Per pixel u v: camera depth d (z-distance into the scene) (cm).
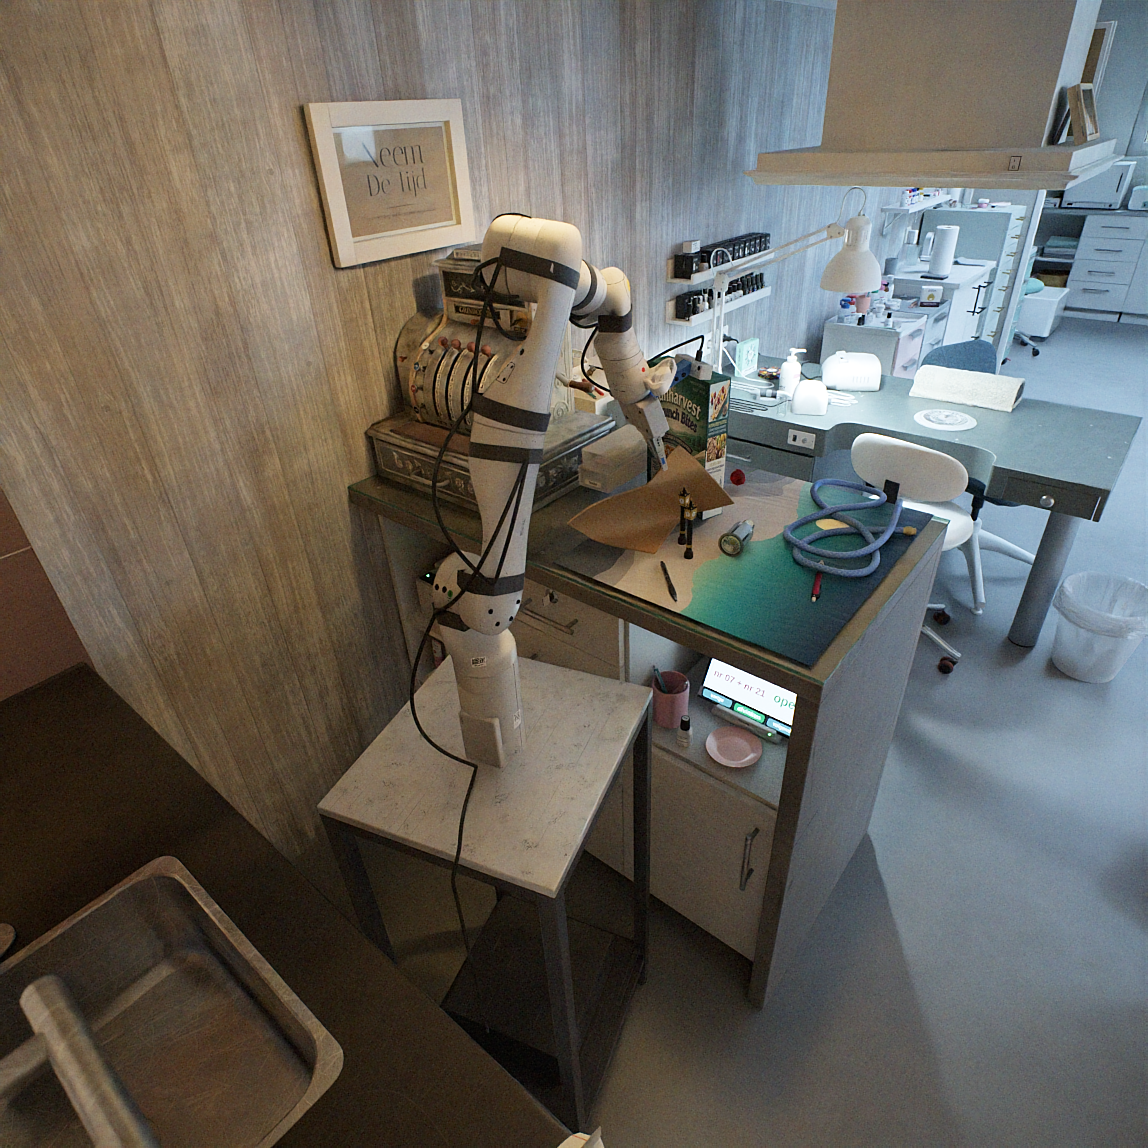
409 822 100.7
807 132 297.2
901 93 198.0
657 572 137.4
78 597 137.8
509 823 99.8
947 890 185.5
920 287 387.8
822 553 136.1
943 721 235.8
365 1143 72.7
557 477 164.0
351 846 109.2
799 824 128.8
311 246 151.5
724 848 151.0
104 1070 20.8
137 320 130.8
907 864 192.4
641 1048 157.5
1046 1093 146.2
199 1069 94.7
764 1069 152.8
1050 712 236.8
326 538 177.6
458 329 168.3
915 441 235.2
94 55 113.9
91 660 143.5
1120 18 570.5
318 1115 74.9
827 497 160.1
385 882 195.3
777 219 300.7
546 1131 72.9
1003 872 188.9
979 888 185.4
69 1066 20.8
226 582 160.7
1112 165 581.6
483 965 149.5
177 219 130.5
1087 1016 158.2
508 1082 76.8
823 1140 141.6
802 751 118.8
